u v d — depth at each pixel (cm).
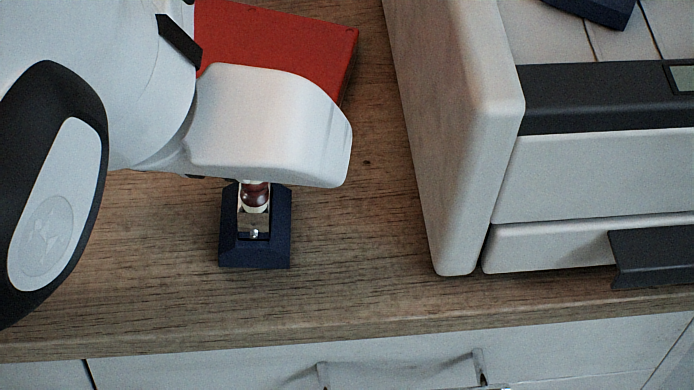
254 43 81.7
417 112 74.8
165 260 73.0
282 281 72.6
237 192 73.6
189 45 47.8
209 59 80.4
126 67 43.1
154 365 77.6
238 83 51.7
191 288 71.8
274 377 81.9
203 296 71.5
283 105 50.9
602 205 66.9
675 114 59.7
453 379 86.6
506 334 80.4
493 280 73.8
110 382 79.3
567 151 61.2
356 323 71.3
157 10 46.3
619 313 75.2
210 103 51.8
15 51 35.9
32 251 37.3
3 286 36.2
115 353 70.8
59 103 36.9
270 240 71.3
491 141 59.4
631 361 88.4
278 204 73.5
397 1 80.2
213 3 84.1
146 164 52.7
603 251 71.3
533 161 61.7
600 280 74.4
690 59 61.4
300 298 71.9
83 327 69.4
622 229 69.0
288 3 89.0
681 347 87.3
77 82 38.7
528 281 73.9
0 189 35.1
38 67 36.7
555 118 58.6
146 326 69.8
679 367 110.1
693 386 108.9
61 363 75.6
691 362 110.6
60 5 37.1
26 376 76.8
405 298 72.5
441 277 73.7
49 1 36.5
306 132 51.2
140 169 53.1
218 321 70.4
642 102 59.0
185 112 48.5
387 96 83.4
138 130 46.1
